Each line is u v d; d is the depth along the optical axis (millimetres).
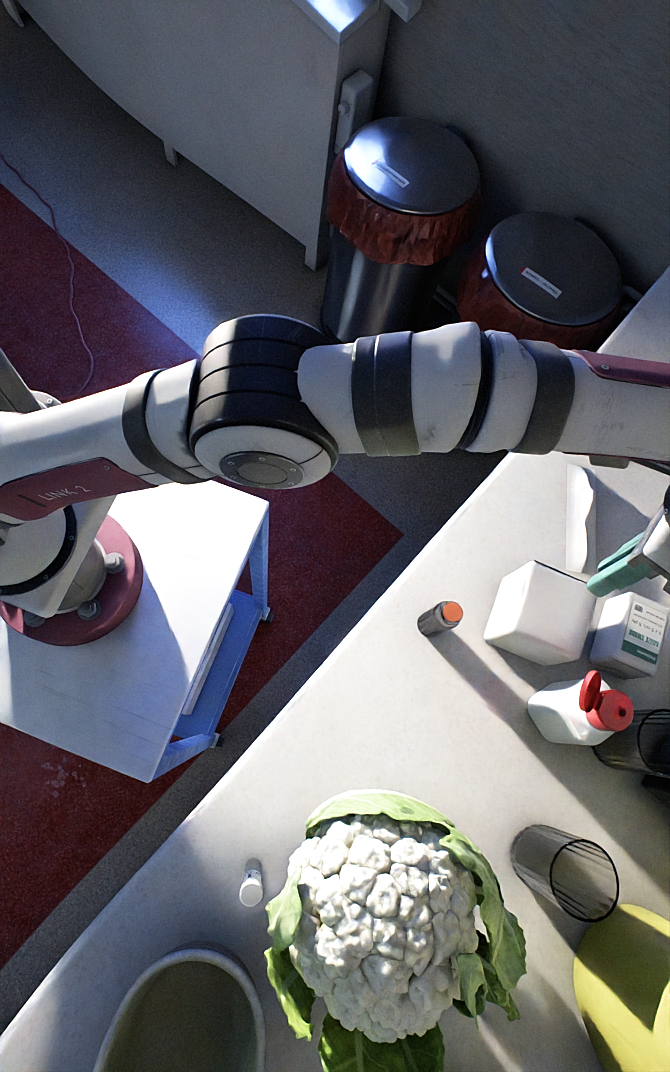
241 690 1571
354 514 1764
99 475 314
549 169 1388
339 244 1556
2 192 2028
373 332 1760
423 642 650
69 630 646
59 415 317
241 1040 503
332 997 430
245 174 1895
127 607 682
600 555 705
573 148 1318
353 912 423
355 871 441
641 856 599
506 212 1561
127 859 1415
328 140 1547
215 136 1852
